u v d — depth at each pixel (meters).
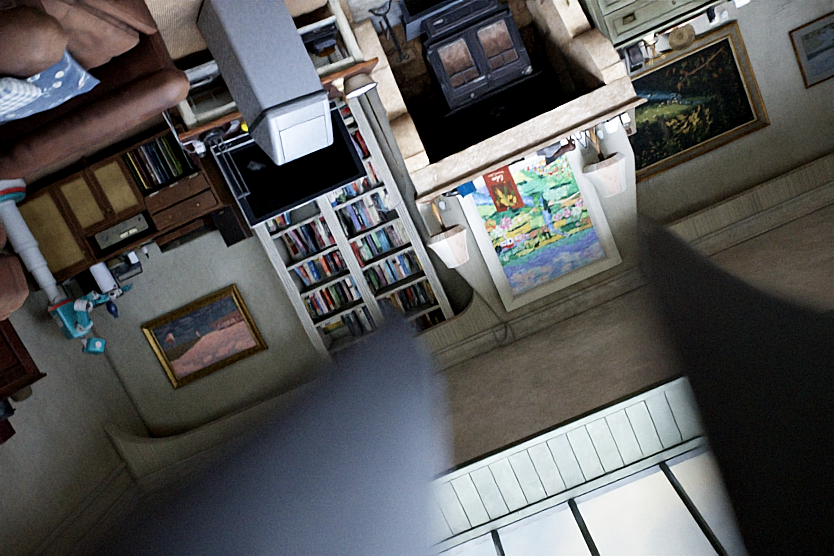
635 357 3.462
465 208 4.446
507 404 3.600
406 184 5.038
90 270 4.728
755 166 5.030
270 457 0.053
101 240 4.658
